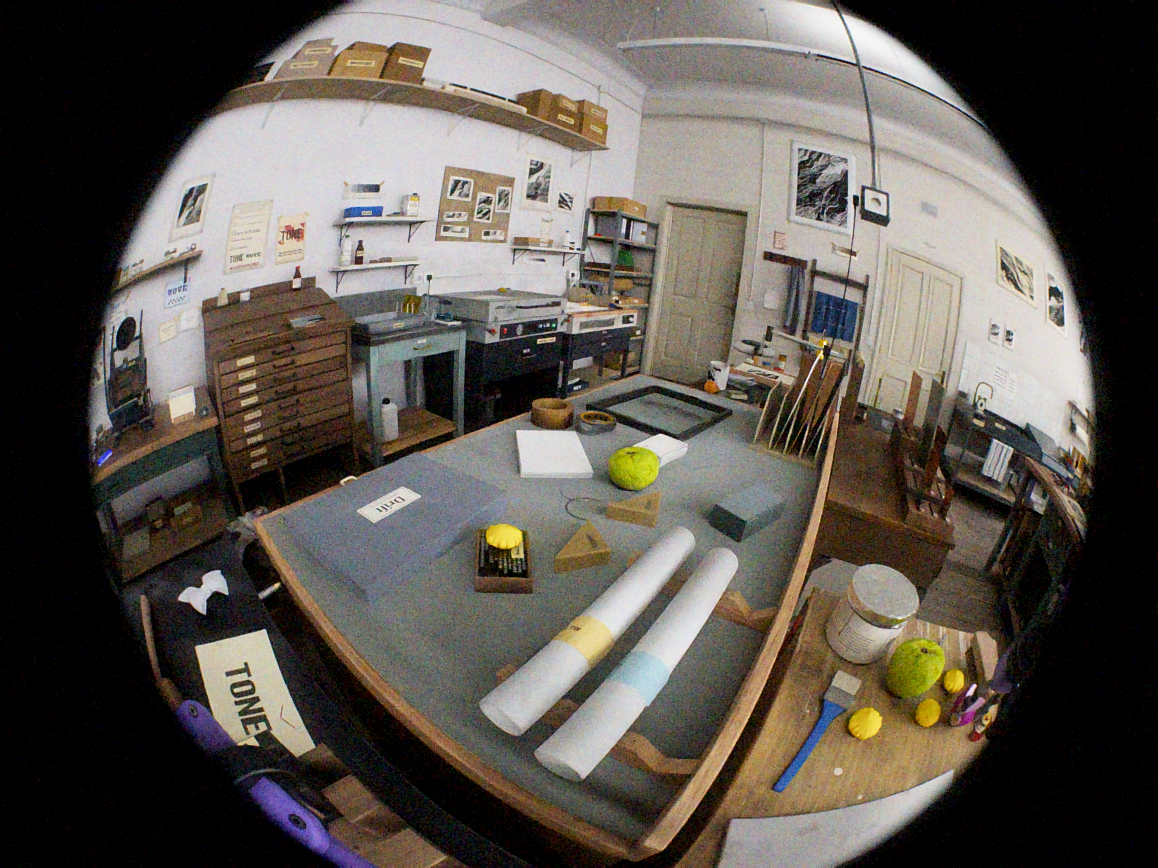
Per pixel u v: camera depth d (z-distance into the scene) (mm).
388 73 1482
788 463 1097
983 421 2531
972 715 241
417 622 497
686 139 4023
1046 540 1065
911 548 1088
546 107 2651
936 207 2687
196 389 1502
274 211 1613
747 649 508
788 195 3674
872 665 450
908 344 3447
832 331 3837
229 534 968
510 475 894
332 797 167
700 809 401
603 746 310
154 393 1245
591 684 448
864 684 419
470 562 630
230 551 499
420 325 2313
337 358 1866
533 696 352
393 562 543
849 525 1210
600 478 925
